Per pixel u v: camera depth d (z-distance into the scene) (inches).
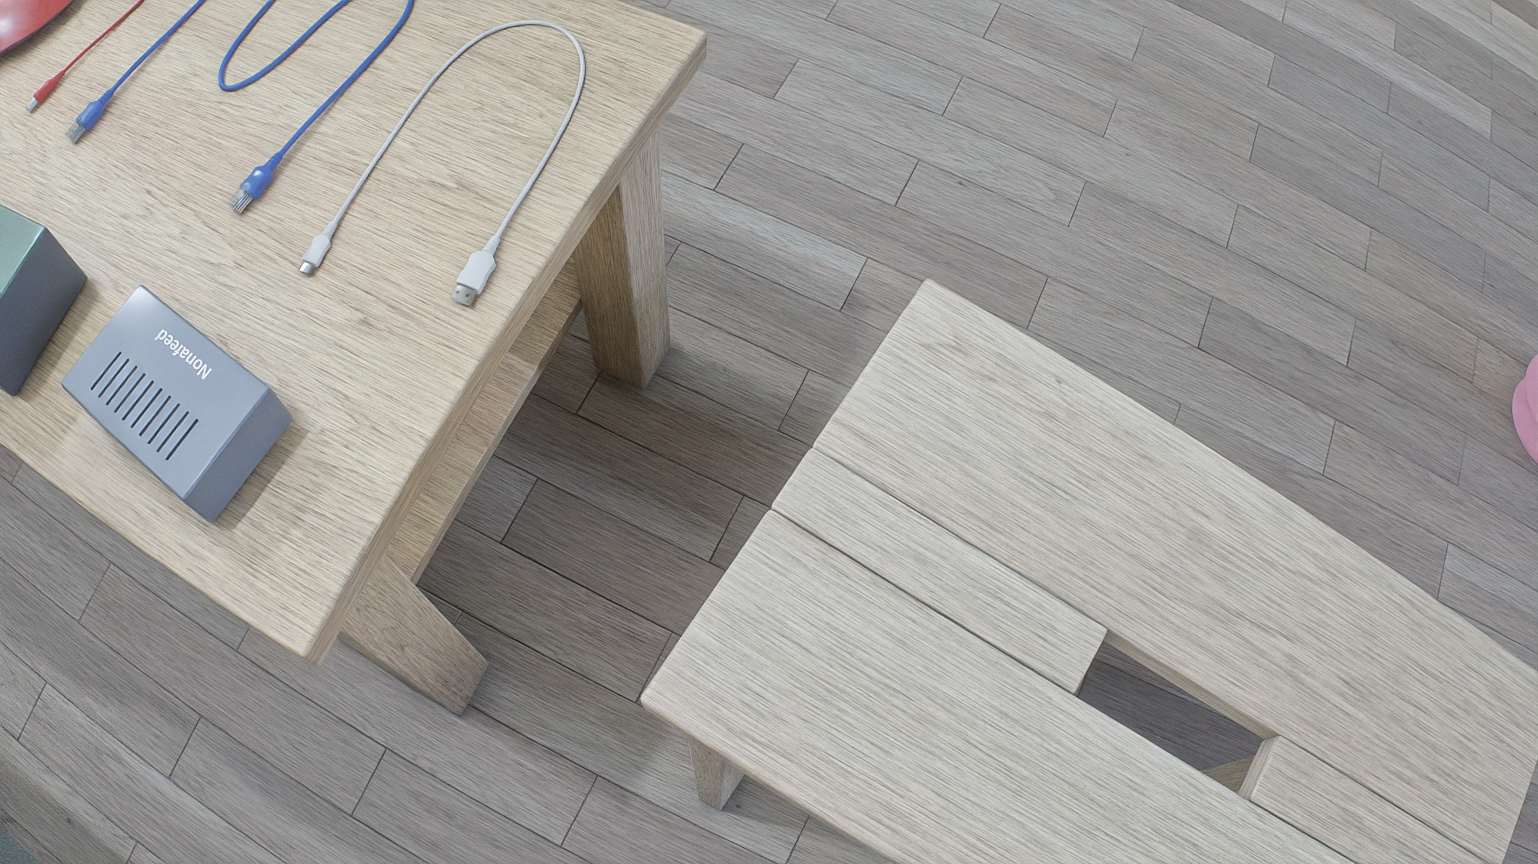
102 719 34.44
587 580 37.97
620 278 33.70
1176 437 20.46
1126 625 18.96
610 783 35.31
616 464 39.70
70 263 22.03
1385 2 53.25
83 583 36.35
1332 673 18.77
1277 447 41.60
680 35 26.60
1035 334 42.82
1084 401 20.63
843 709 18.14
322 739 35.07
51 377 22.01
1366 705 18.54
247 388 20.46
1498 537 40.66
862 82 47.28
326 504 21.36
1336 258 45.52
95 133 24.77
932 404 20.40
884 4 49.30
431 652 30.31
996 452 20.11
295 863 33.28
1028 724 18.19
